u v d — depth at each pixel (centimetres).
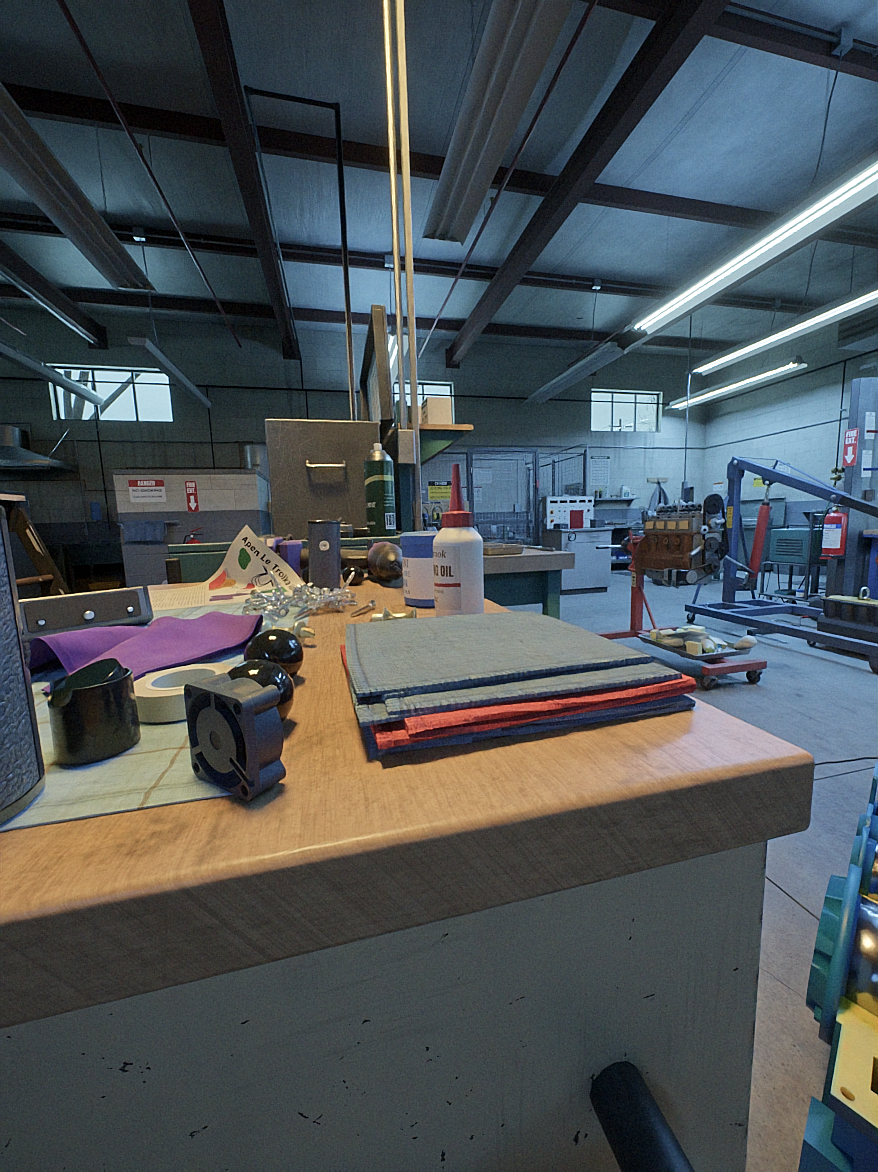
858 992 67.5
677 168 403.0
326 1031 13.7
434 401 148.4
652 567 301.4
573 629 26.8
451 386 790.7
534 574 166.2
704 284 415.5
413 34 285.6
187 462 696.0
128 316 653.3
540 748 16.7
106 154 369.0
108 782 15.1
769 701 236.8
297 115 341.1
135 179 395.3
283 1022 13.3
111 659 17.9
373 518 94.7
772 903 113.9
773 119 355.2
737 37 283.1
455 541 37.1
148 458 682.7
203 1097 13.0
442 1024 14.7
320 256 507.1
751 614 387.0
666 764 15.3
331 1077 13.9
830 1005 66.6
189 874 11.1
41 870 11.3
